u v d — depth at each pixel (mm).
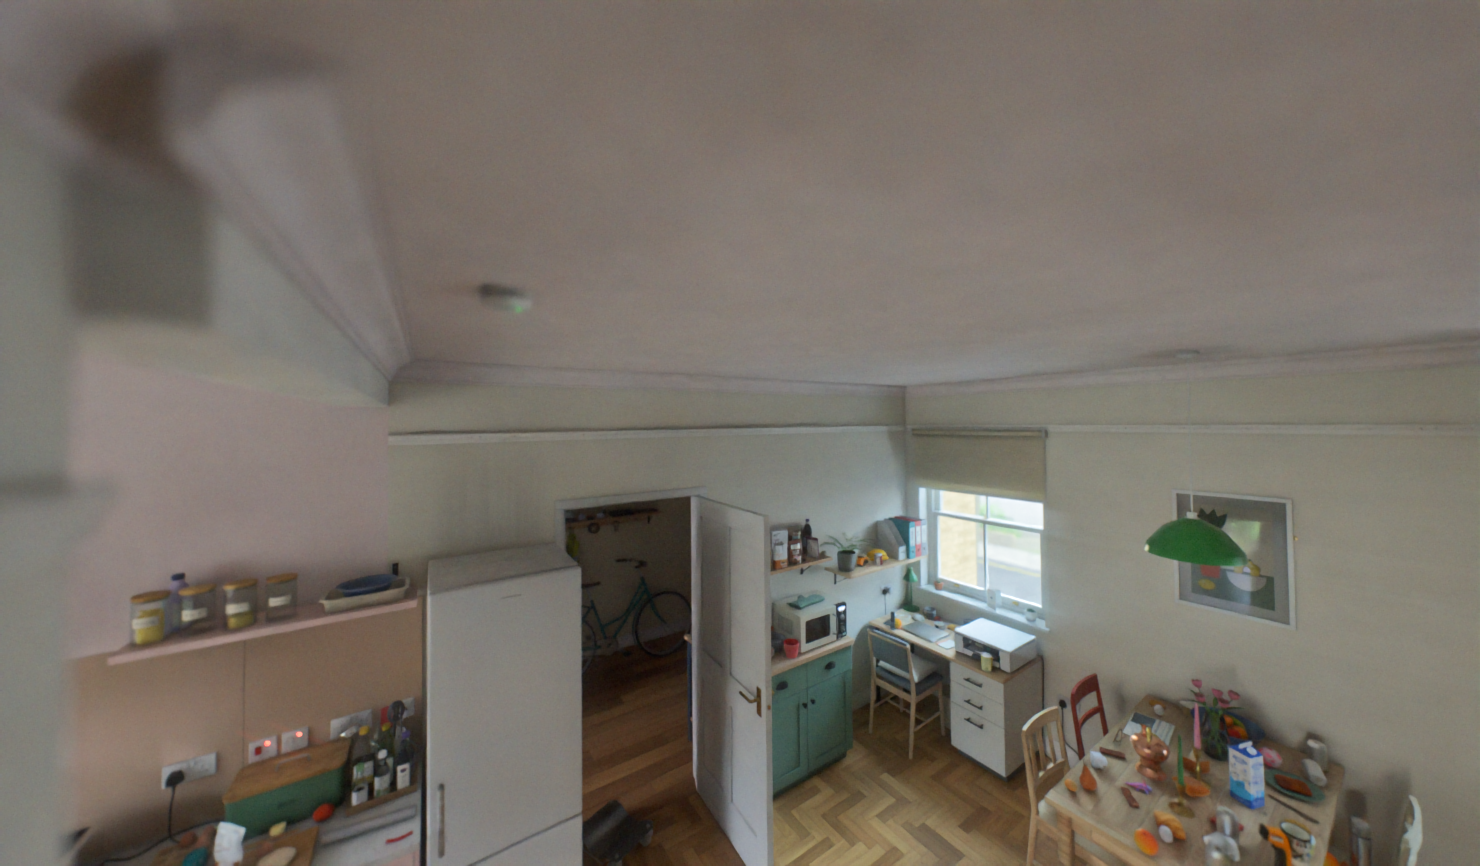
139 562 1862
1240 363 2644
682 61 419
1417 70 439
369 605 2099
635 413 3039
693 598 3359
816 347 2055
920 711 4076
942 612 4263
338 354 1055
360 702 2230
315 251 693
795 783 3258
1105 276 1069
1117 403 3181
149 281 425
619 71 430
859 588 4185
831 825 2937
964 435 4080
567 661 2179
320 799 1973
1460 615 2121
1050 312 1426
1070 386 3407
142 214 424
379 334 1432
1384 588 2290
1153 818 2084
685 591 5750
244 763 2009
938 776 3331
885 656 3715
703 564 3164
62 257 387
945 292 1189
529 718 2082
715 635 3017
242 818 1843
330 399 1623
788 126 513
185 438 1937
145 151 411
